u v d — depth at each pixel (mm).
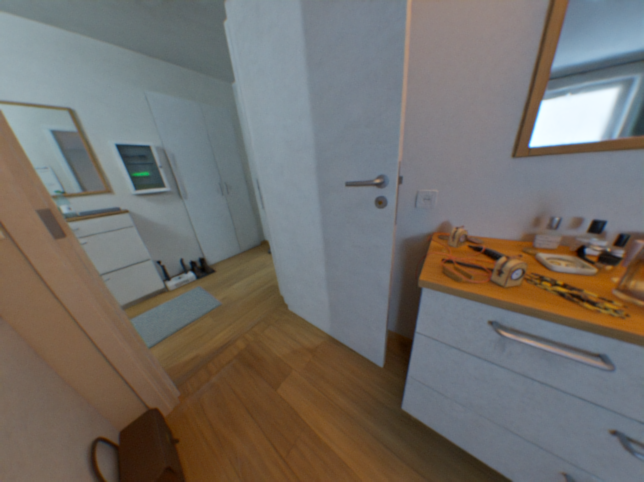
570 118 462
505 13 470
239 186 2607
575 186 504
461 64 559
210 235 2385
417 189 769
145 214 1833
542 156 524
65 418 484
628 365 287
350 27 520
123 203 1688
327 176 765
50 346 536
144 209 1821
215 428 780
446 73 588
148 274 1738
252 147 1176
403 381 903
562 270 423
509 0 457
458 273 431
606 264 402
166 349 1199
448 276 455
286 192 978
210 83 2109
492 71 525
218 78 2150
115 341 654
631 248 410
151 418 668
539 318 333
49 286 515
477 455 554
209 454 700
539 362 368
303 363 1038
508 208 612
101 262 1467
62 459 406
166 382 855
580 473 387
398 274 971
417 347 553
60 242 526
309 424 772
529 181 559
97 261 1447
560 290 354
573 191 510
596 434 345
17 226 456
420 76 631
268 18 681
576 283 384
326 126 686
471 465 617
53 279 519
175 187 2006
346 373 965
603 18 380
